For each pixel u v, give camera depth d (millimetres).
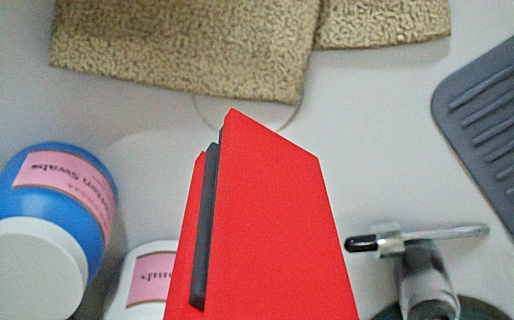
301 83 458
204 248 87
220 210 85
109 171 493
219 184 91
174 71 450
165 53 446
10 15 449
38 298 424
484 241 516
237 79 455
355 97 471
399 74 465
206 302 73
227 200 85
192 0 435
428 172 494
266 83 459
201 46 446
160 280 475
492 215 508
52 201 430
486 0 445
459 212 507
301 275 79
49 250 411
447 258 522
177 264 90
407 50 458
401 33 448
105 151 487
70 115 476
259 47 446
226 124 104
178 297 82
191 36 443
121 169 492
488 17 450
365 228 512
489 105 469
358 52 459
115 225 510
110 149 486
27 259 413
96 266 448
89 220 438
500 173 489
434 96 468
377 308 540
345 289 82
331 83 467
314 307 75
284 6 436
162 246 506
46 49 458
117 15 438
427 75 465
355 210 506
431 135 483
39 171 448
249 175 91
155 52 446
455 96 468
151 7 436
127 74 448
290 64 451
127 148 486
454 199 502
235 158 93
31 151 472
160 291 466
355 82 467
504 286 532
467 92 465
